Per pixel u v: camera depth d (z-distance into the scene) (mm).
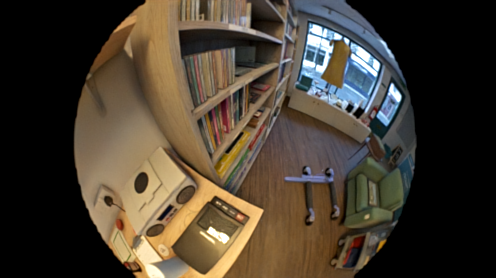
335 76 1304
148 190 222
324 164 1340
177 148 446
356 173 854
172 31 79
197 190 362
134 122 278
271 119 1500
